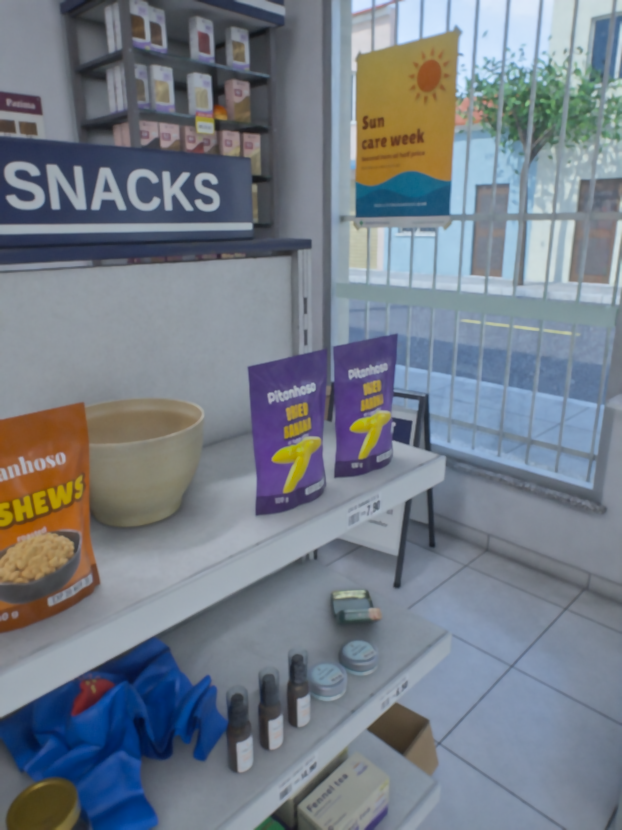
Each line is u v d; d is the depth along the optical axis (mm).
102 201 691
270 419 635
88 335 709
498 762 1551
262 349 909
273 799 649
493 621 2095
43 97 2408
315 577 1021
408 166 2471
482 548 2561
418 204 2476
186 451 618
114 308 726
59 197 656
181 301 790
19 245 638
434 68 2299
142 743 647
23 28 2309
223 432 887
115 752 629
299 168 2844
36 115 2399
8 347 648
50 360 684
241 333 873
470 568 2414
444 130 2325
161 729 713
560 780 1500
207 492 718
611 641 1993
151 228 741
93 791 608
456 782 1496
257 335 896
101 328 719
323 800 861
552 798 1453
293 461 662
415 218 2501
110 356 735
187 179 763
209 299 821
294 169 2868
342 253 2963
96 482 588
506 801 1447
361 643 831
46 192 646
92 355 718
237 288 852
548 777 1508
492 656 1927
